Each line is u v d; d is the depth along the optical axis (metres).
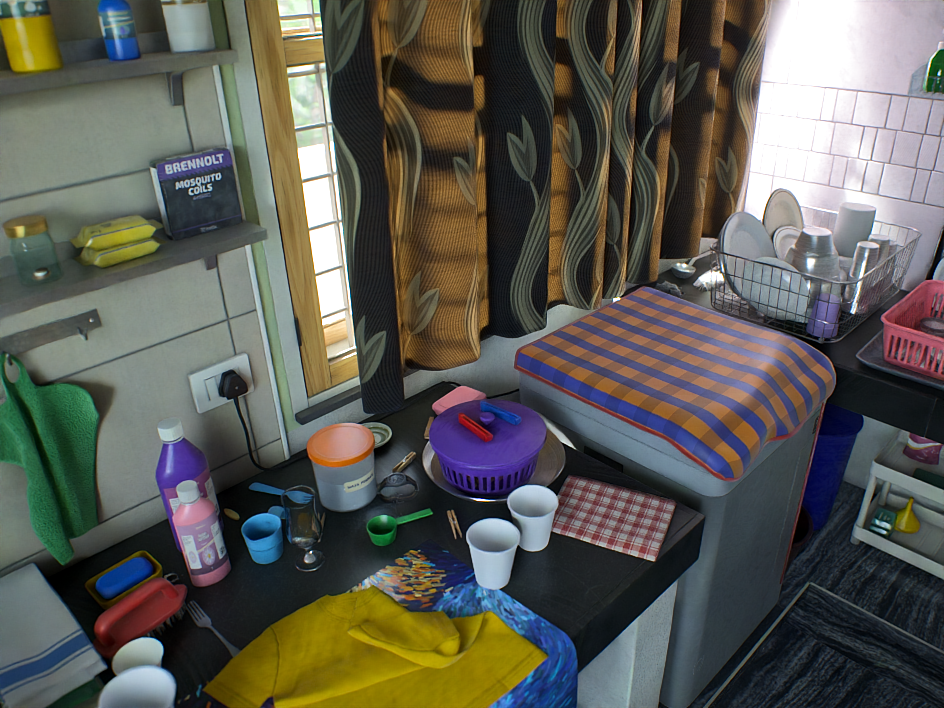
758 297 2.012
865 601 2.140
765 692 1.940
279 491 1.459
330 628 1.155
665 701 1.795
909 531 2.339
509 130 1.582
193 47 1.069
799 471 1.785
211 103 1.207
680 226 2.205
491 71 1.545
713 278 2.248
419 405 1.751
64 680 0.985
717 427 1.466
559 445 1.553
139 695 0.915
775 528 1.805
